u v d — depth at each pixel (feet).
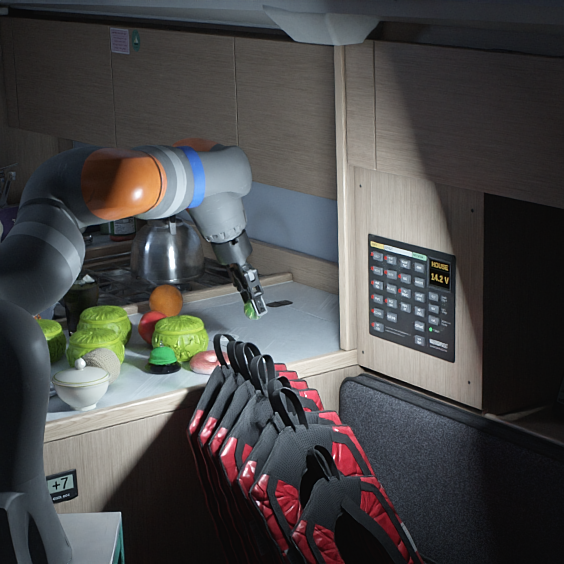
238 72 11.814
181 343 10.240
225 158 9.492
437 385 9.518
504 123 8.413
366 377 10.029
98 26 13.530
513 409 9.356
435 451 9.313
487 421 9.109
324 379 10.078
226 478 8.739
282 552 8.434
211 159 9.409
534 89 8.154
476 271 8.975
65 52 14.165
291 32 9.480
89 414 9.178
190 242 12.440
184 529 9.772
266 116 11.622
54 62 14.395
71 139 14.434
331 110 10.914
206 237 9.898
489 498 8.945
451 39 8.788
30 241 8.120
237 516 8.928
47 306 8.265
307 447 8.862
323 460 8.900
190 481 9.700
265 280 12.079
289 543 8.464
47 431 9.040
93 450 9.248
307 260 12.001
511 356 9.230
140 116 13.242
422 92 8.945
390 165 9.350
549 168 8.192
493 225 8.876
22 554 7.918
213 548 9.939
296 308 11.440
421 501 9.493
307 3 9.062
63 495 9.193
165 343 10.258
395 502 9.719
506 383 9.265
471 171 8.734
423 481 9.456
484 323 9.036
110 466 9.344
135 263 12.519
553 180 8.186
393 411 9.626
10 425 7.756
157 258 12.377
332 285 11.788
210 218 9.767
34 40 14.652
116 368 9.796
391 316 9.726
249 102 11.776
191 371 10.093
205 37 12.101
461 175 8.815
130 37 13.096
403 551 8.941
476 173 8.701
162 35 12.645
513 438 8.788
